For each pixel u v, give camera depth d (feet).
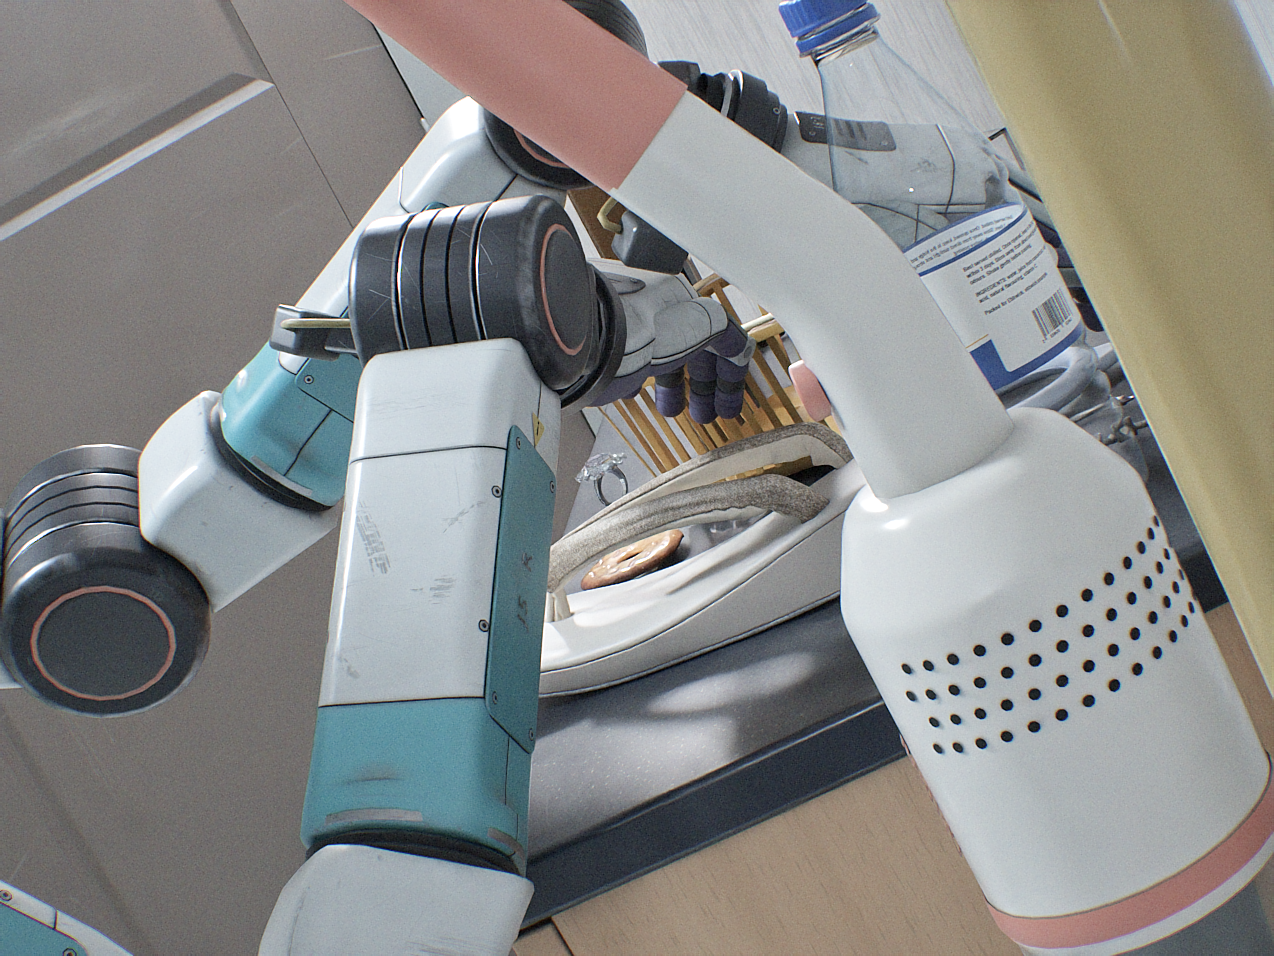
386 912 2.284
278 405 3.246
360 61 7.081
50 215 7.270
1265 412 0.631
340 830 2.366
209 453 3.289
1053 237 3.166
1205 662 1.919
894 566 1.888
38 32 7.123
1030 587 1.837
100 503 3.364
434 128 3.212
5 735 7.756
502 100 1.868
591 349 2.848
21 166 7.236
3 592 3.319
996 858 1.948
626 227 2.933
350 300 2.690
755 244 1.870
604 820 2.648
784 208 1.866
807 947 2.689
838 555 2.930
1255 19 1.512
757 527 3.109
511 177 3.099
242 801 7.732
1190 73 0.611
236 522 3.313
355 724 2.424
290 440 3.273
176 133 7.184
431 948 2.285
